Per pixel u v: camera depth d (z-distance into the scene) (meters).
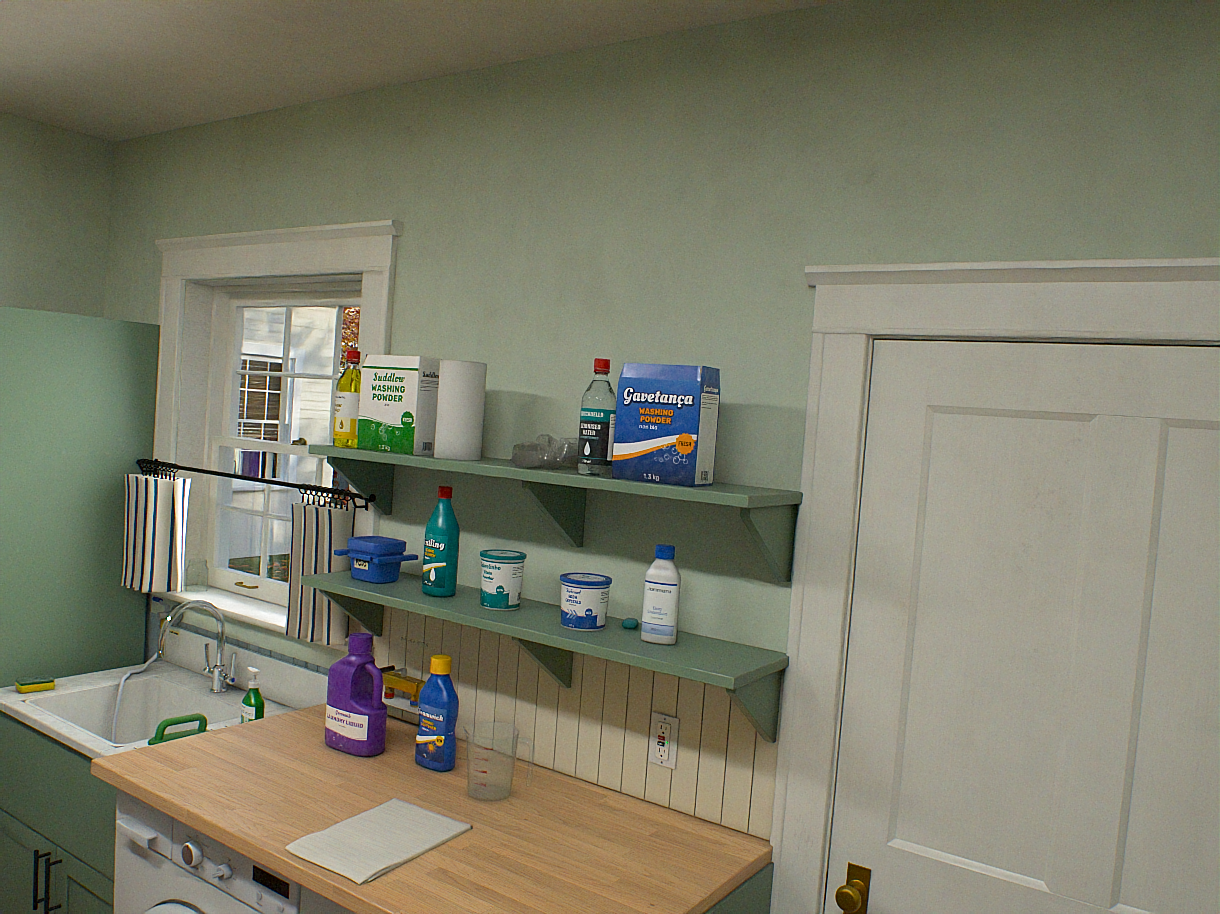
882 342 1.938
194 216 3.267
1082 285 1.711
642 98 2.258
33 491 3.026
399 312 2.705
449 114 2.604
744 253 2.109
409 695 2.658
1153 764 1.668
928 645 1.891
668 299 2.216
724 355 2.135
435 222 2.629
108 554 3.245
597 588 2.110
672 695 2.190
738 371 2.116
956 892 1.848
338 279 2.943
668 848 1.989
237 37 2.424
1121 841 1.691
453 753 2.328
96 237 3.542
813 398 1.993
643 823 2.105
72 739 2.538
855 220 1.969
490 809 2.120
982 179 1.828
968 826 1.844
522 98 2.461
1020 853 1.790
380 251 2.721
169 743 2.357
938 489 1.883
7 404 2.940
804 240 2.031
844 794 1.976
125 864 2.240
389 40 2.384
